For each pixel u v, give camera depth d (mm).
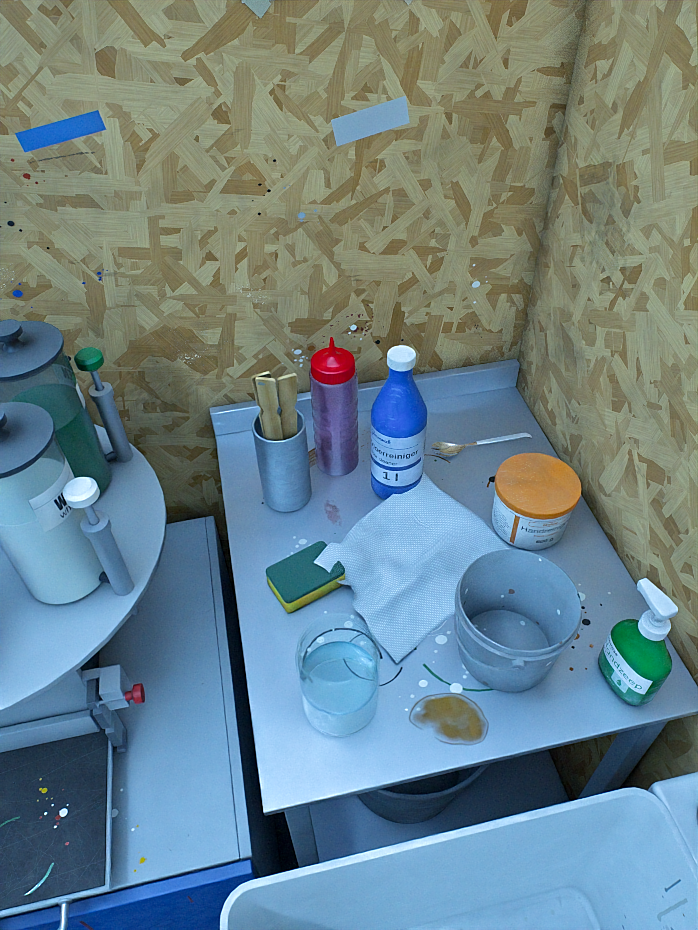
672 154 737
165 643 1139
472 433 1172
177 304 1016
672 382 805
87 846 895
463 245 1047
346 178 936
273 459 981
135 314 1013
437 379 1201
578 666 876
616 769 999
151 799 971
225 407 1160
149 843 933
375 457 1022
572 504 942
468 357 1207
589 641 900
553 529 966
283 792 781
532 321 1146
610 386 940
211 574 1232
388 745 814
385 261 1038
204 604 1189
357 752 810
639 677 793
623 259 859
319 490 1093
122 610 805
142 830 944
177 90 818
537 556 848
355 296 1071
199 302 1021
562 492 958
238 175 903
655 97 748
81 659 766
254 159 893
